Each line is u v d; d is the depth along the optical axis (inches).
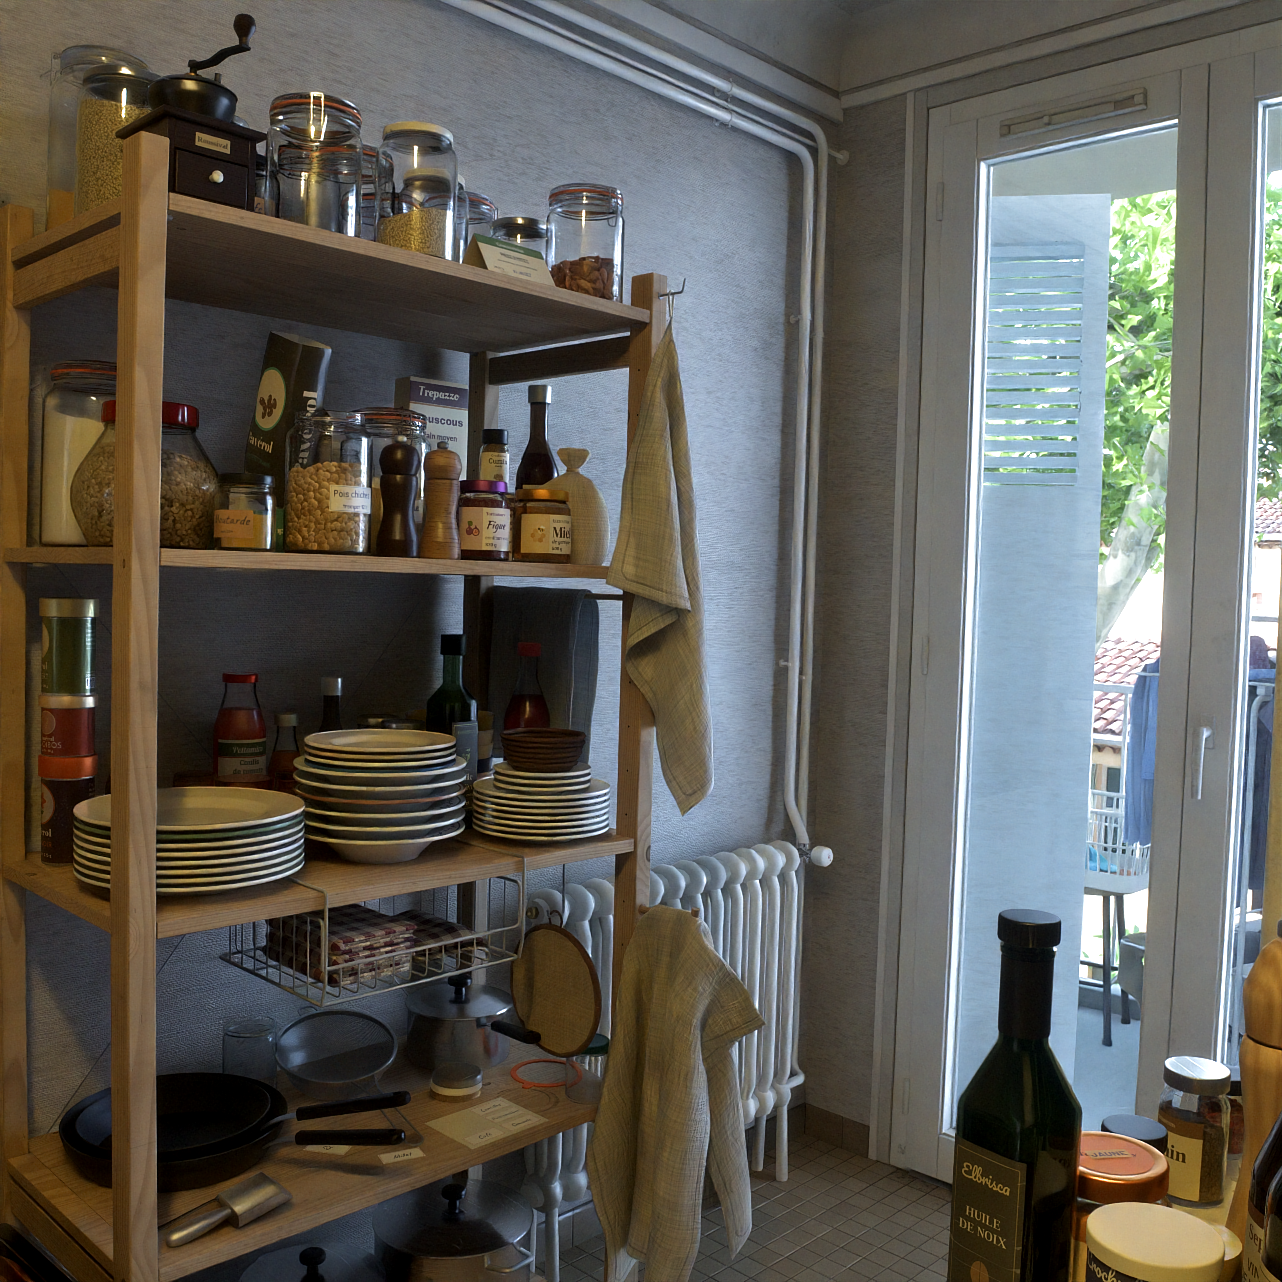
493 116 83.38
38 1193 58.02
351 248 56.19
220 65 69.33
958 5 100.68
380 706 79.29
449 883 61.95
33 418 63.15
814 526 108.30
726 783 104.20
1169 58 90.51
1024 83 98.55
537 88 85.99
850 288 110.37
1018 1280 24.42
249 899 55.34
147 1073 50.96
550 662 77.71
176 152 51.26
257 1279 68.98
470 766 72.26
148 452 49.85
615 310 68.23
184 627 69.62
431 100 79.72
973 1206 25.19
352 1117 67.63
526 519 66.49
